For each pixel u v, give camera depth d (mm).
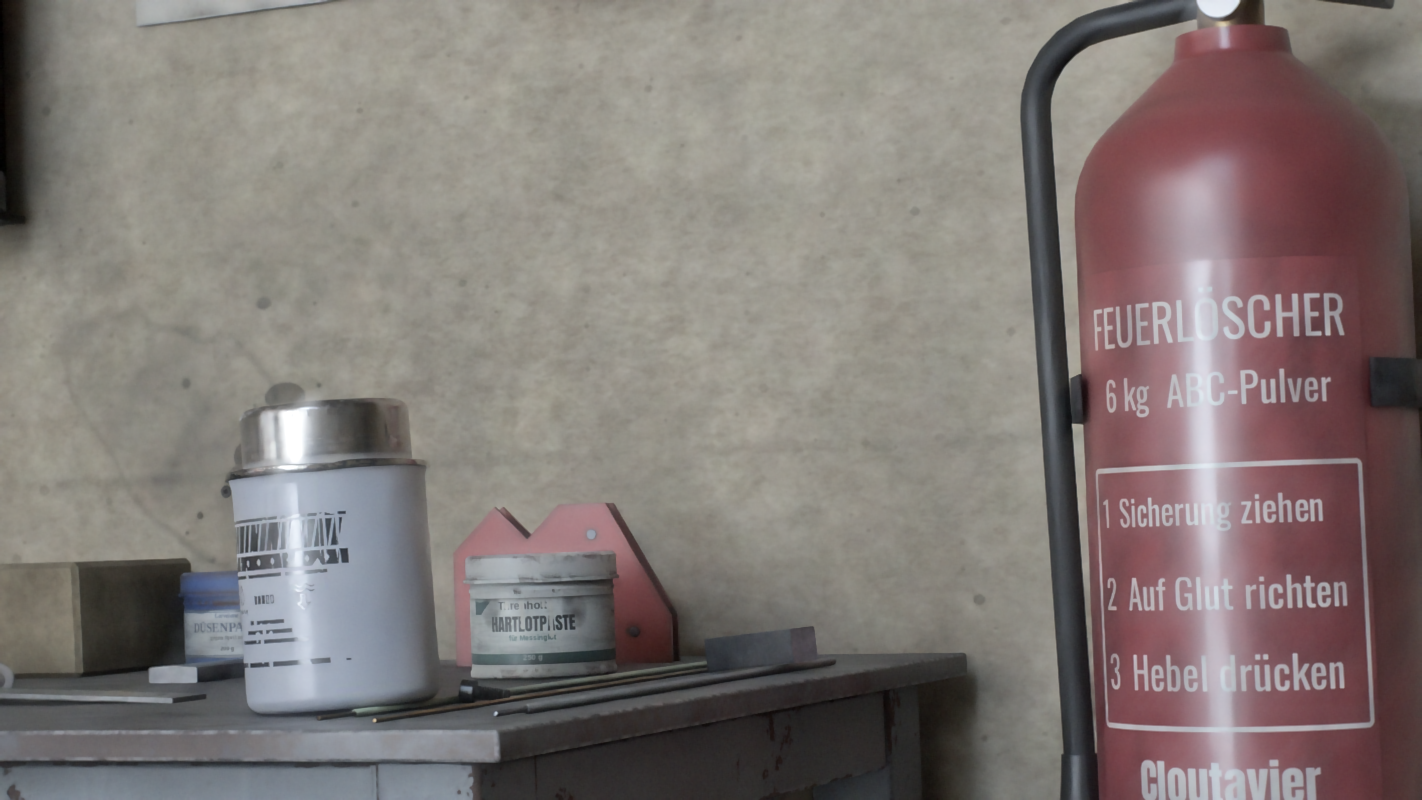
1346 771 1179
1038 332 1301
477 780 965
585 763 1044
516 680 1264
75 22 1675
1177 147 1207
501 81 1544
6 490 1687
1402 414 1213
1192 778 1191
